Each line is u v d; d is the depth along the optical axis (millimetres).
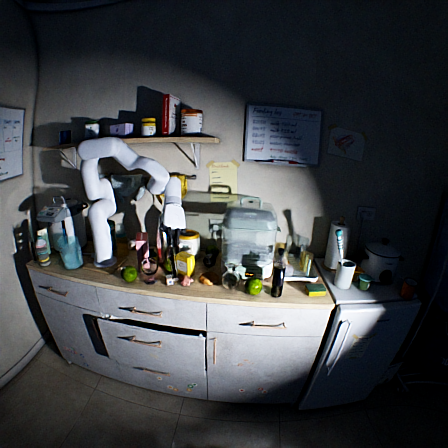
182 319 1027
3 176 1073
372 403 1088
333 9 930
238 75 1135
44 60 1143
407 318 888
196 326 1032
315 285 1026
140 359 1073
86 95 1220
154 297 1007
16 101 1061
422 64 951
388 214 1261
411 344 1171
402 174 1182
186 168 1305
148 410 1145
